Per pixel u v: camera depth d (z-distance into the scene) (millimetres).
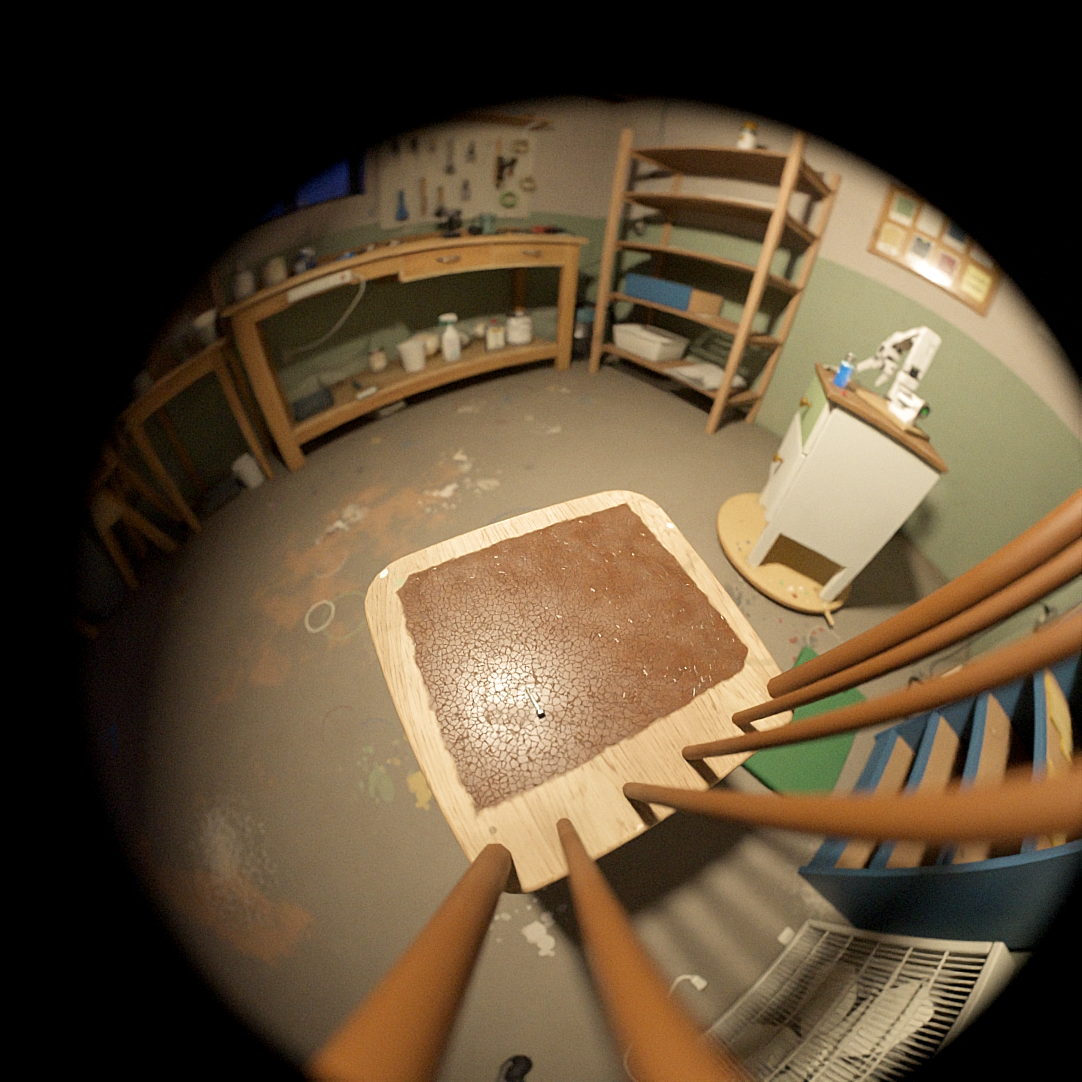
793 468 777
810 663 294
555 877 240
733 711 332
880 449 605
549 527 430
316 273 593
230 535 966
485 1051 364
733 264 934
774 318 1286
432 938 88
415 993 54
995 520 971
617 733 309
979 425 821
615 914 82
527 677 326
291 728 673
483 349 1599
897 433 546
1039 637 51
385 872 558
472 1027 397
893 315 831
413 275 897
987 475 909
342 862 545
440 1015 51
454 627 343
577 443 1404
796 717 824
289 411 1183
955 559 1257
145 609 708
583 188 1138
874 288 801
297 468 1200
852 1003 291
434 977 66
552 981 489
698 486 1335
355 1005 357
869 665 178
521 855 245
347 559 962
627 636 362
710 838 687
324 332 1098
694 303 1293
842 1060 187
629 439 1471
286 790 592
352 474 1192
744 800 117
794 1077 188
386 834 603
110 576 572
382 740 710
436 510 1106
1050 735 254
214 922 326
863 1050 161
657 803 204
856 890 485
